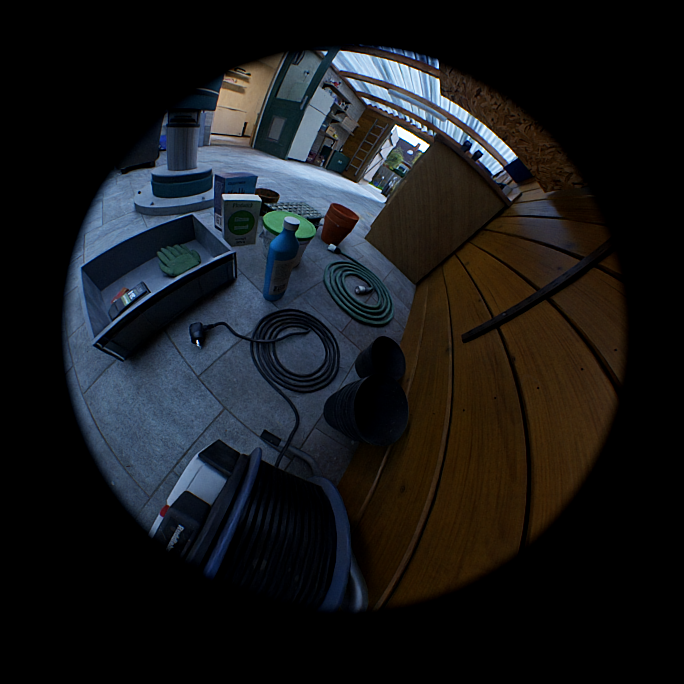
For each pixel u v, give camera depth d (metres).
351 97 1.317
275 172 1.102
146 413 0.152
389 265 1.052
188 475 0.072
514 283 0.259
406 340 0.623
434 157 0.514
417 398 0.333
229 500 0.070
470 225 0.670
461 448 0.162
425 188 0.667
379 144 2.391
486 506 0.073
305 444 0.312
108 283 0.140
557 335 0.117
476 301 0.373
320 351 0.459
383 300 0.751
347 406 0.251
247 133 2.296
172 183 0.278
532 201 0.283
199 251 0.361
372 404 0.365
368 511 0.173
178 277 0.217
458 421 0.202
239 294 0.402
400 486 0.183
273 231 0.387
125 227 0.199
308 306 0.514
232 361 0.318
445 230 0.774
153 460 0.117
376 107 1.635
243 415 0.277
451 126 1.085
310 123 1.334
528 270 0.228
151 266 0.248
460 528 0.071
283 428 0.308
